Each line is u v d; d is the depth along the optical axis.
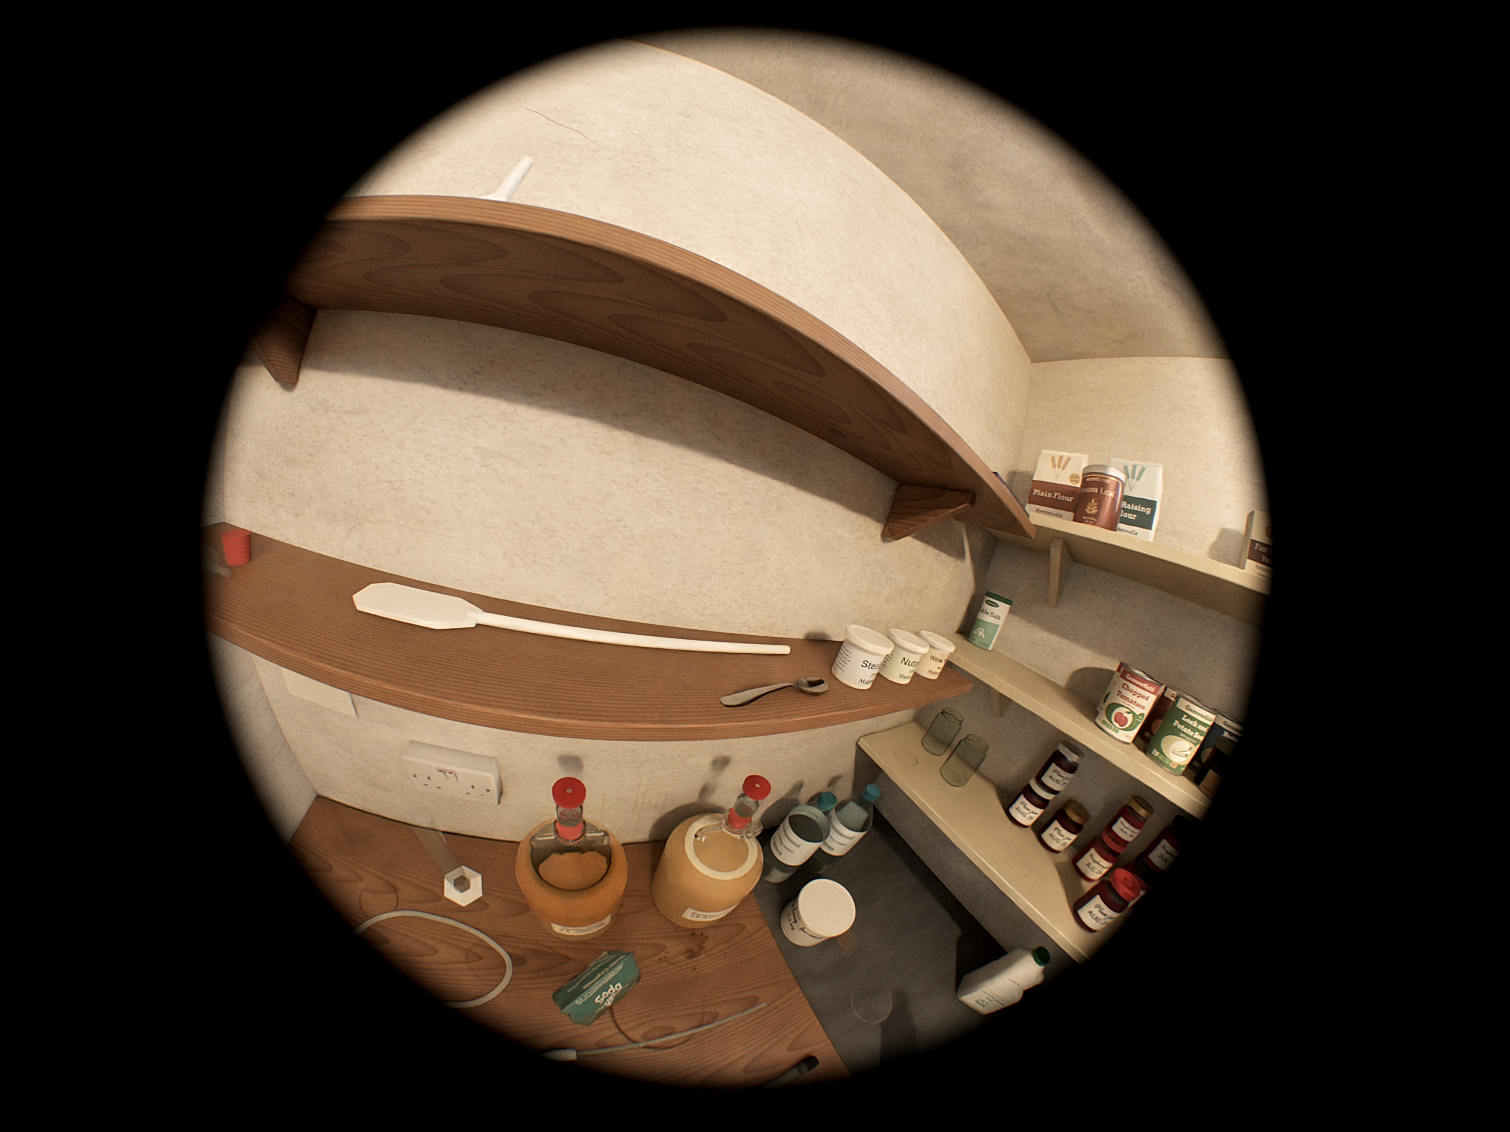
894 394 0.190
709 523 0.348
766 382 0.243
